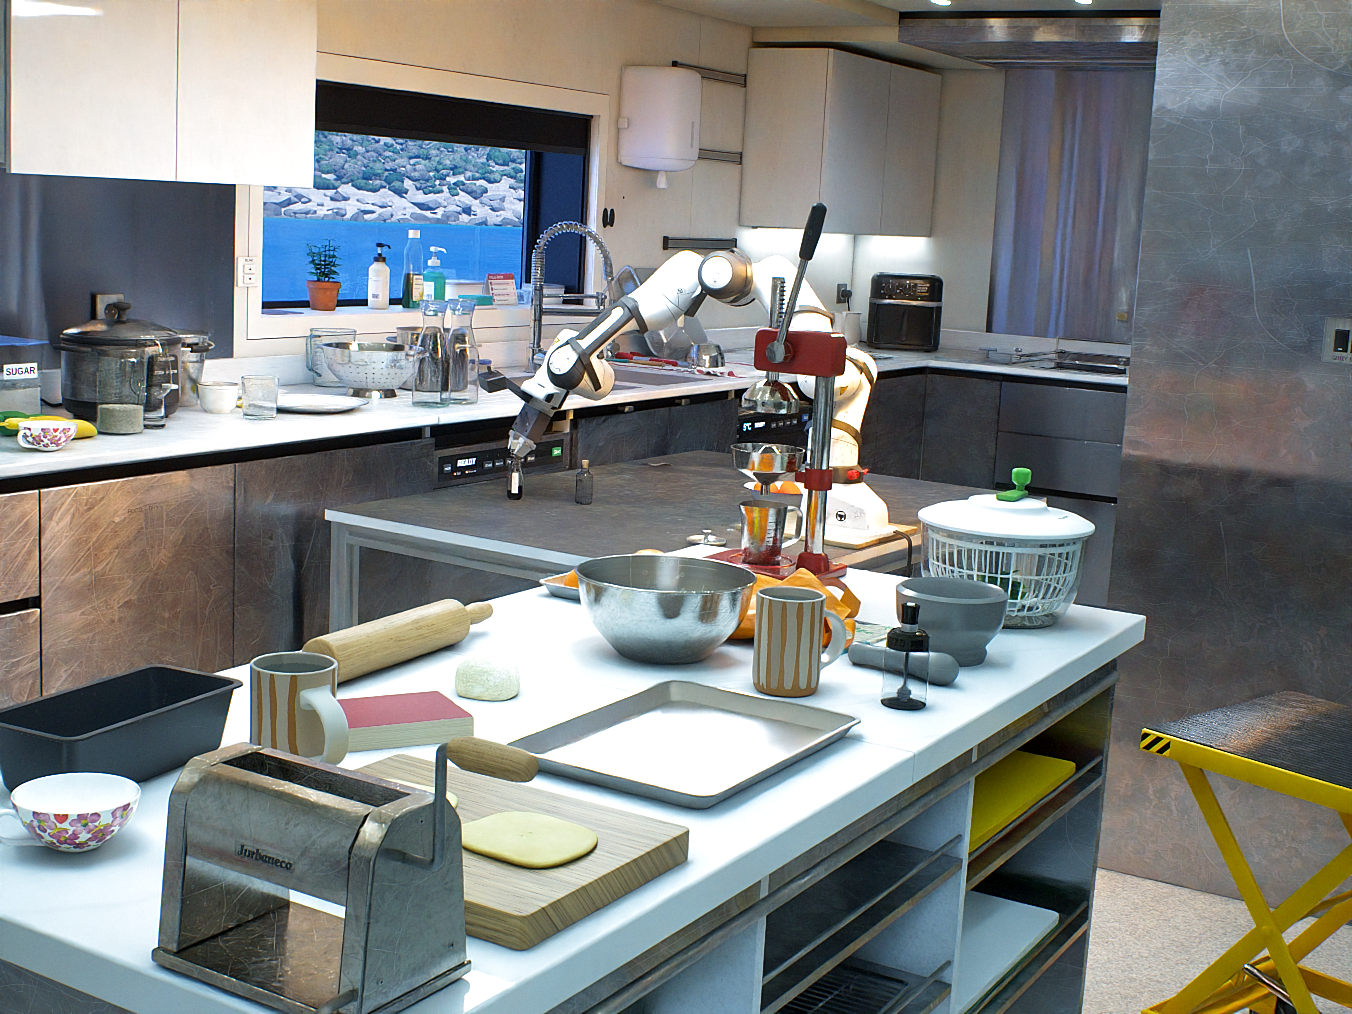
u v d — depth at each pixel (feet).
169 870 4.271
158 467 11.495
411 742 6.149
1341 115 11.654
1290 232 11.914
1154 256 12.415
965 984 7.988
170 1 12.295
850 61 21.450
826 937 6.176
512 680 6.788
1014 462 21.641
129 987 4.305
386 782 4.238
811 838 5.698
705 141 21.010
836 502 12.431
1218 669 12.512
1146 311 12.489
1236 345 12.190
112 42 11.907
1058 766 8.712
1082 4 18.981
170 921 4.272
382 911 3.995
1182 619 12.607
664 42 19.950
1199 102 12.128
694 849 5.294
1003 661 7.798
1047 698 7.653
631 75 19.202
